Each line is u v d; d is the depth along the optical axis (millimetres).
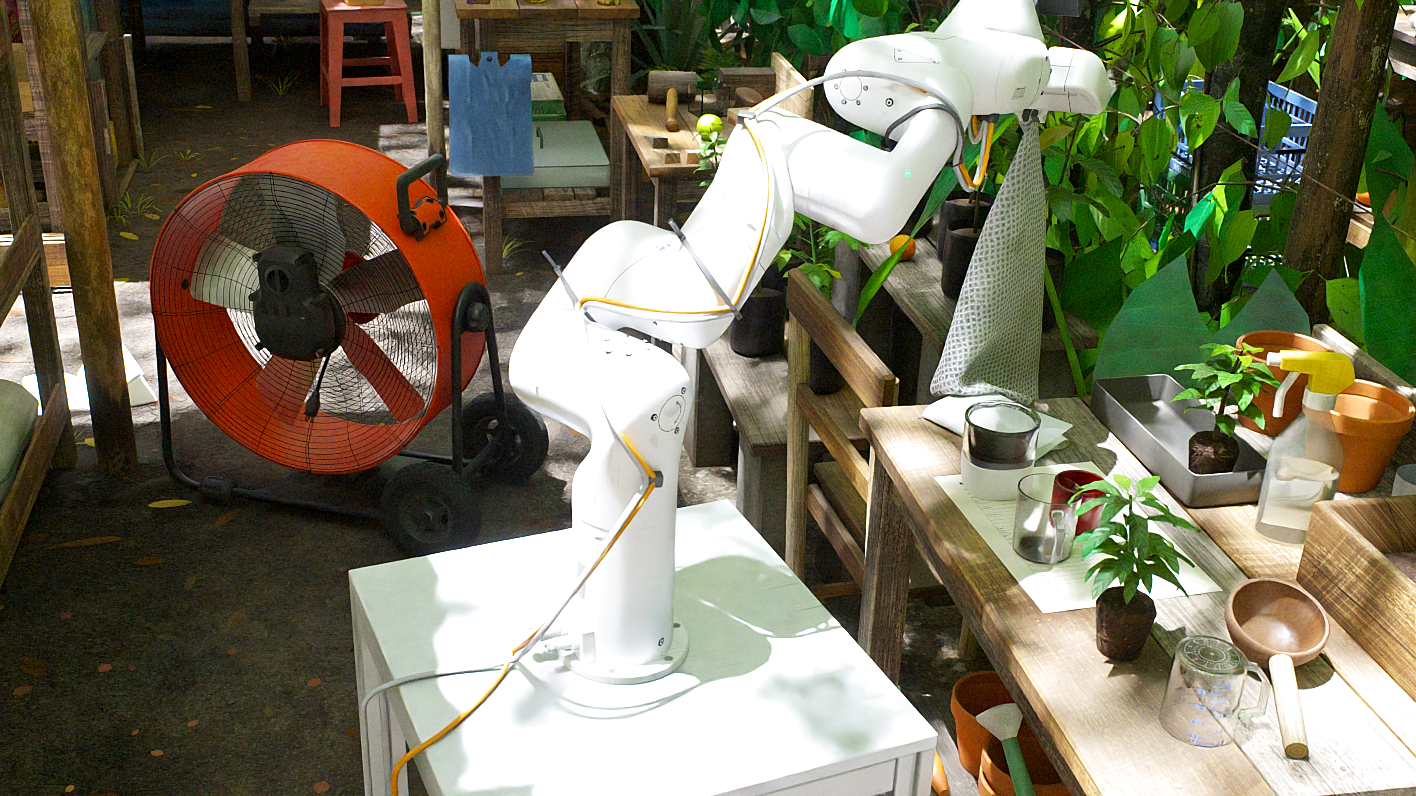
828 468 2598
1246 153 2854
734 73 3988
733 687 1419
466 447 3378
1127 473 1886
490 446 3306
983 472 1790
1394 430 1804
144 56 6713
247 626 2877
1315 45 2658
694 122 3814
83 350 3240
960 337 1999
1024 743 1946
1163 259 2805
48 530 3158
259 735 2593
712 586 1571
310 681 2729
